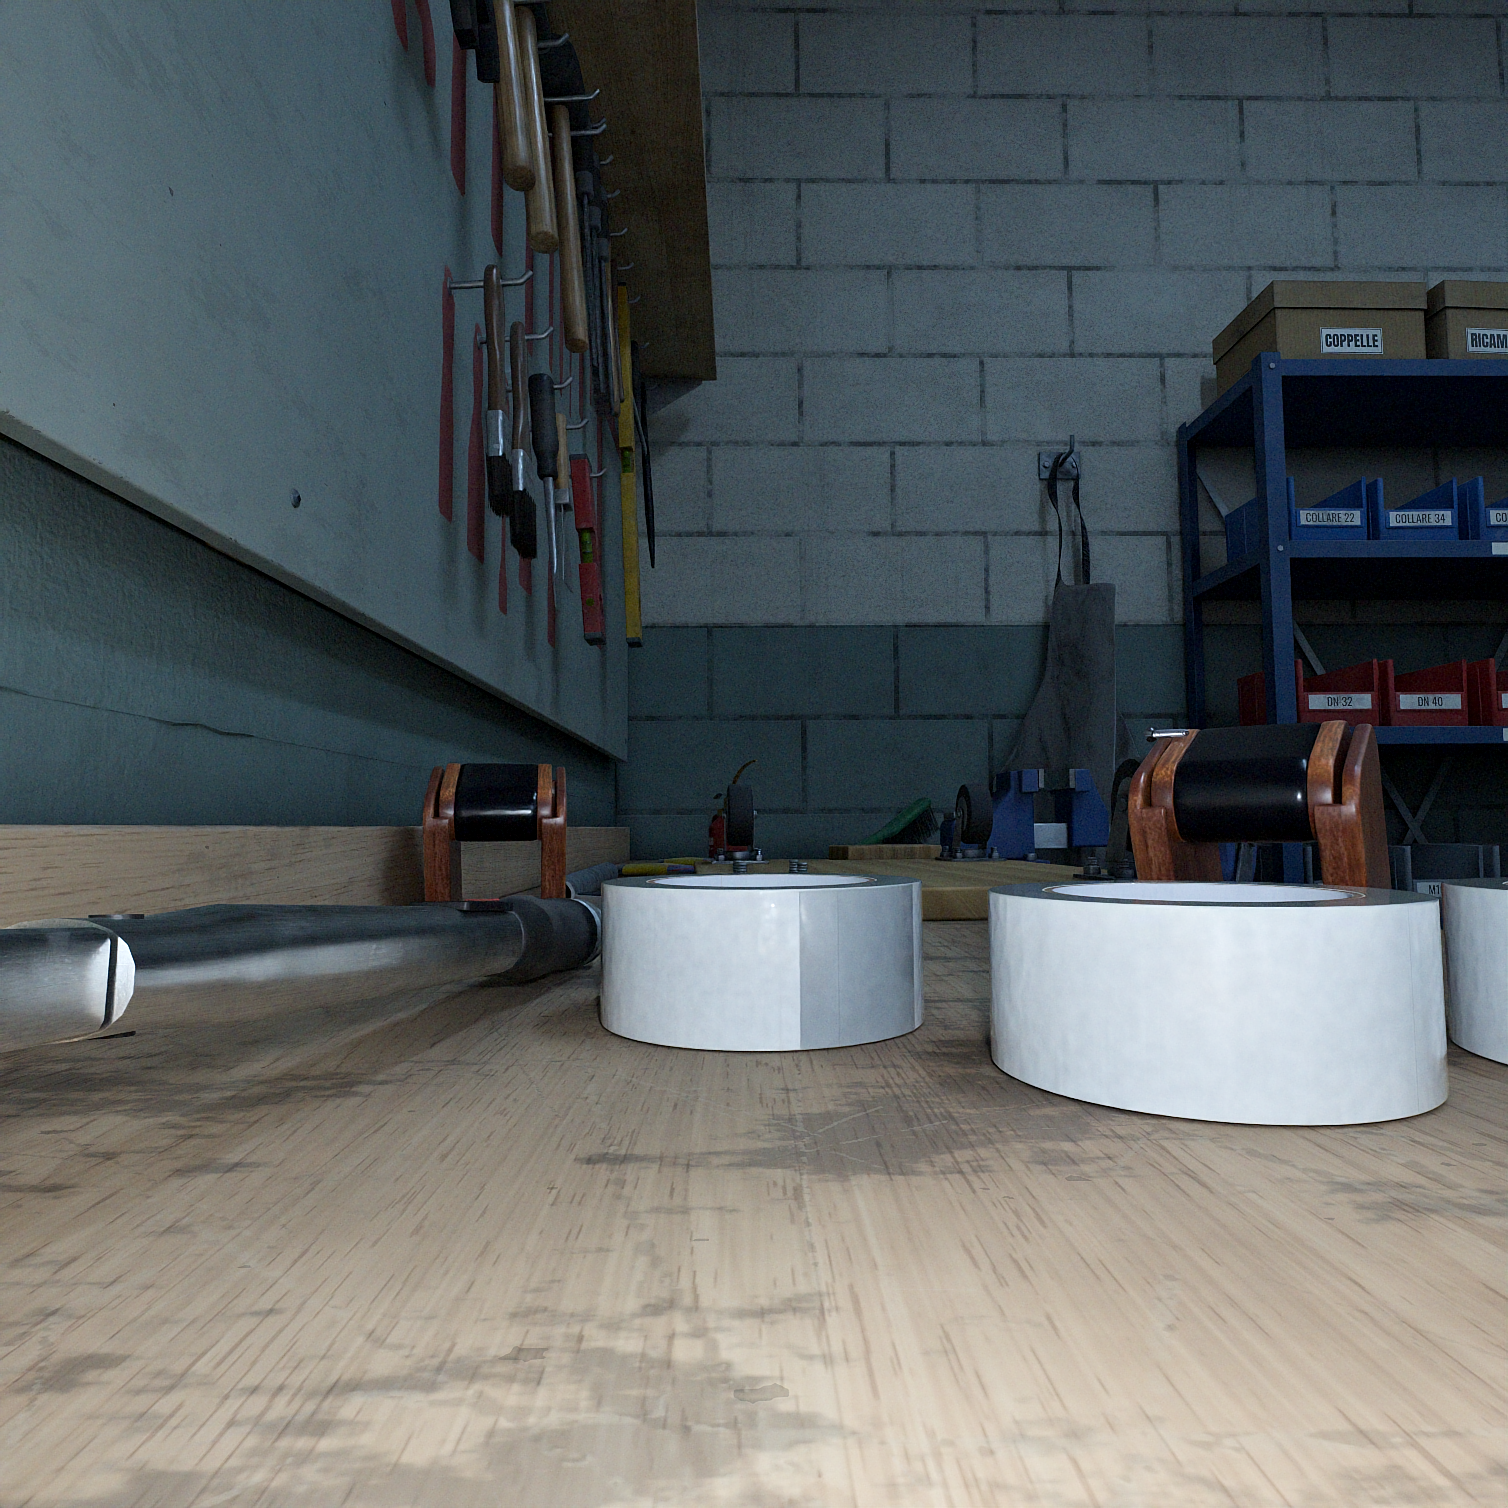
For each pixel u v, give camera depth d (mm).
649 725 2130
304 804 613
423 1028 340
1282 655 1797
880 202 2222
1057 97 2246
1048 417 2194
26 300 326
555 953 393
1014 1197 182
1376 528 1859
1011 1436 111
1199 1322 136
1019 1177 192
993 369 2199
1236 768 428
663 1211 176
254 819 550
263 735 560
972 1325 135
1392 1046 226
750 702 2138
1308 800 407
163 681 464
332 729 655
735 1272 152
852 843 2121
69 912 349
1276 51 2263
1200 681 2144
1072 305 2213
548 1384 122
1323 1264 153
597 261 1306
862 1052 299
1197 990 227
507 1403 118
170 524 470
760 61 2240
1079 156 2237
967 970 467
